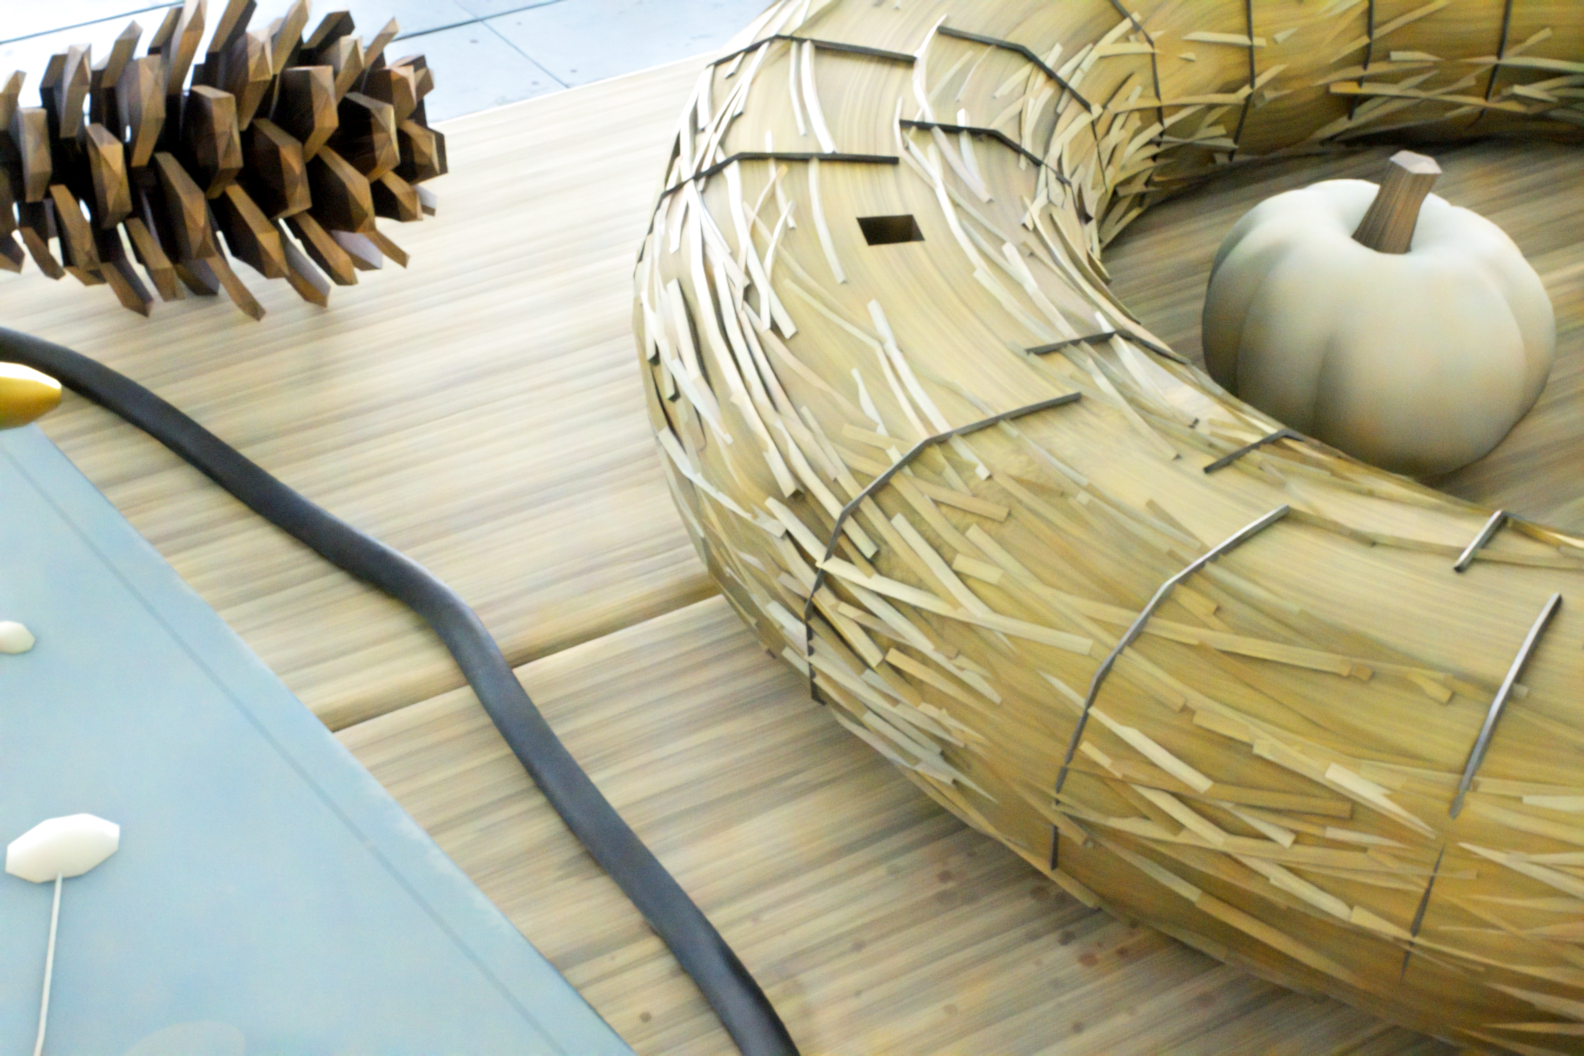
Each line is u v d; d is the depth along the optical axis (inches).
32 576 16.84
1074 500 14.39
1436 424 17.52
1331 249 17.58
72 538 17.15
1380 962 13.43
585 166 21.33
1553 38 20.90
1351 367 17.31
